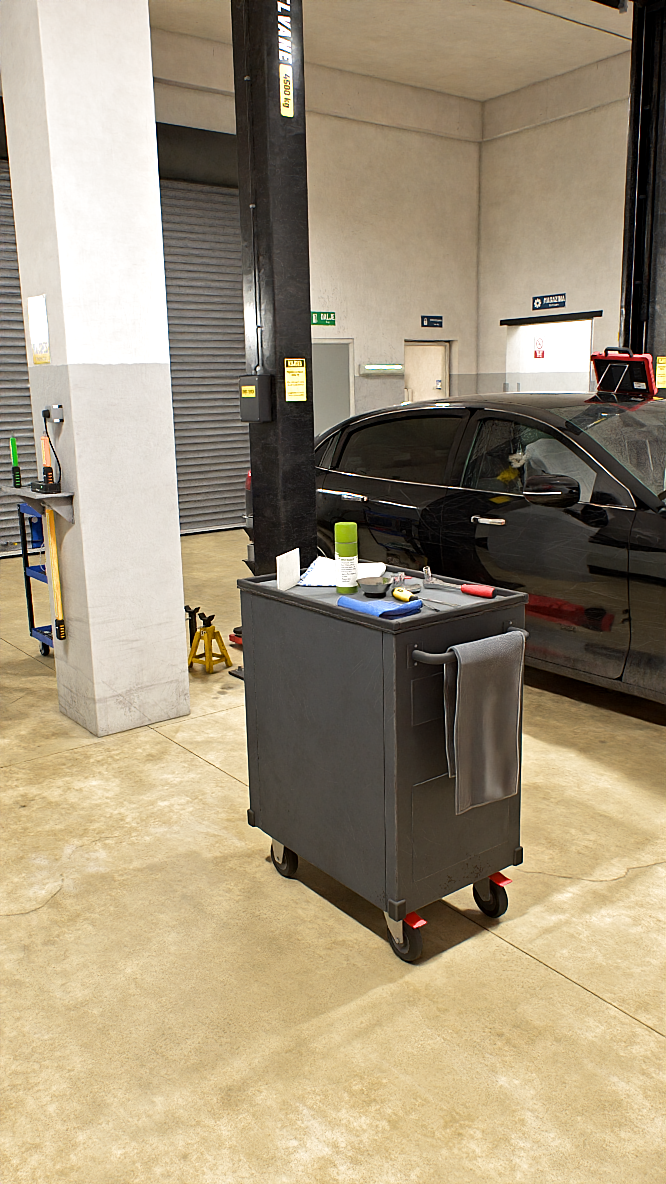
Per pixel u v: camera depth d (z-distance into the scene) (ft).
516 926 8.746
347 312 35.109
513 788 8.093
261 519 15.726
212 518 33.152
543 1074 6.879
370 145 34.558
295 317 14.789
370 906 9.139
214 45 29.850
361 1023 7.472
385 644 7.501
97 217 12.550
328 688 8.236
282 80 14.001
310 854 8.886
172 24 28.367
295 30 14.004
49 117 11.981
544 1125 6.411
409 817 7.828
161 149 28.654
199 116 30.366
